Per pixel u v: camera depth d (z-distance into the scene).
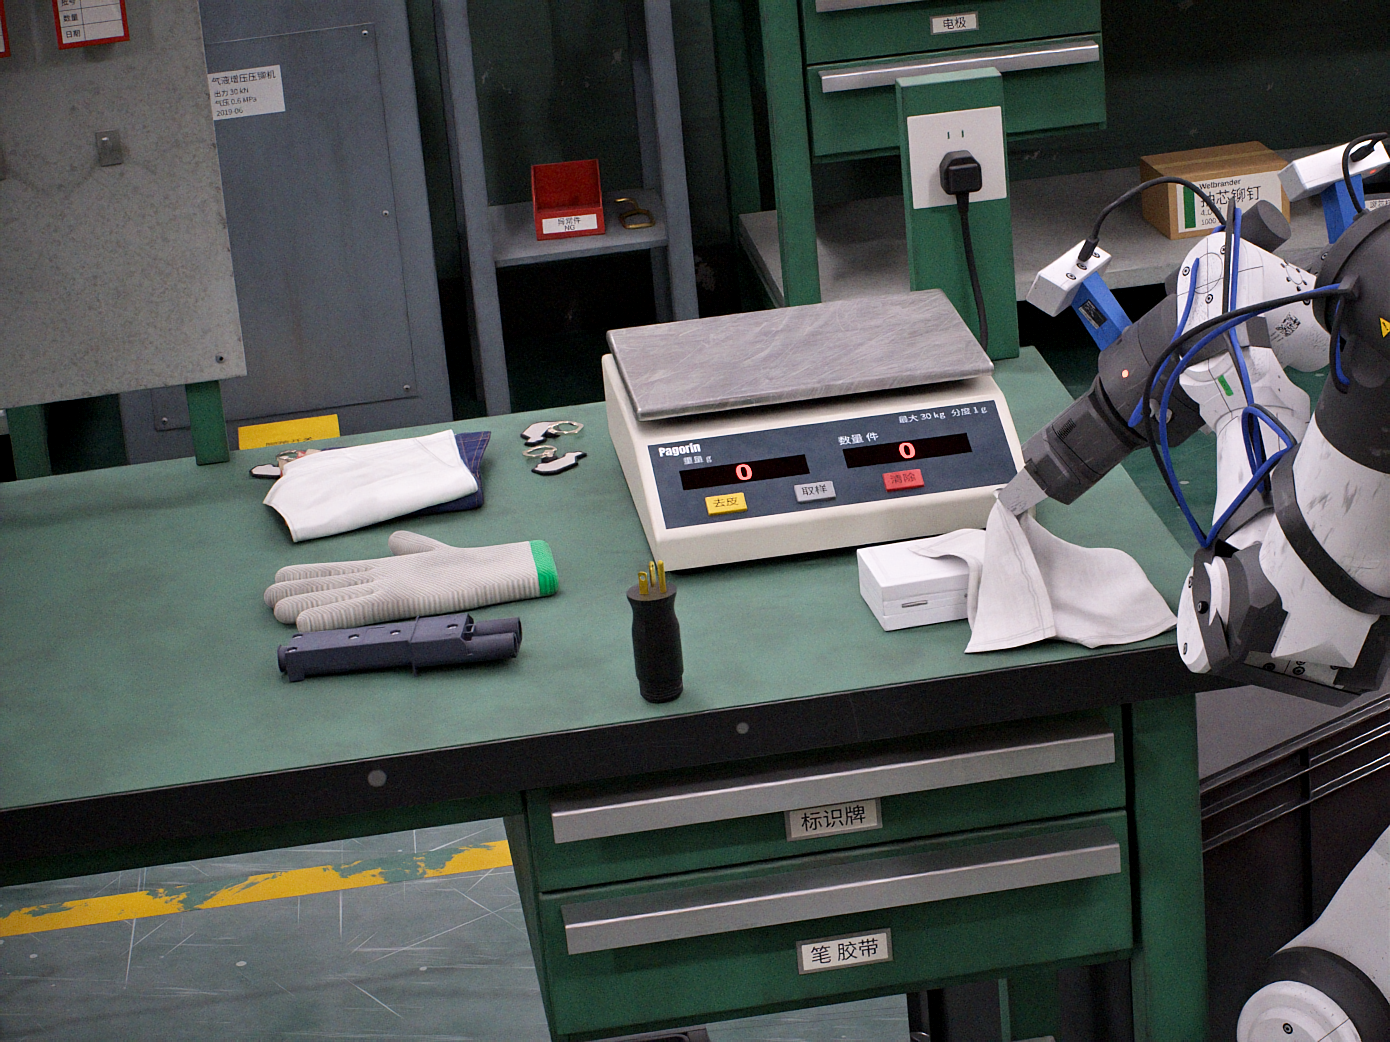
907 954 2.813
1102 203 6.046
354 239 5.546
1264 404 2.554
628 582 2.910
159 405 5.582
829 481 2.922
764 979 2.799
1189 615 2.492
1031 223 5.970
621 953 2.769
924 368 2.997
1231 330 2.544
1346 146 2.761
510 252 5.644
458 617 2.790
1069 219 5.976
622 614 2.851
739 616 2.830
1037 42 5.503
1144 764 2.792
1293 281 2.601
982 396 2.996
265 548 3.038
